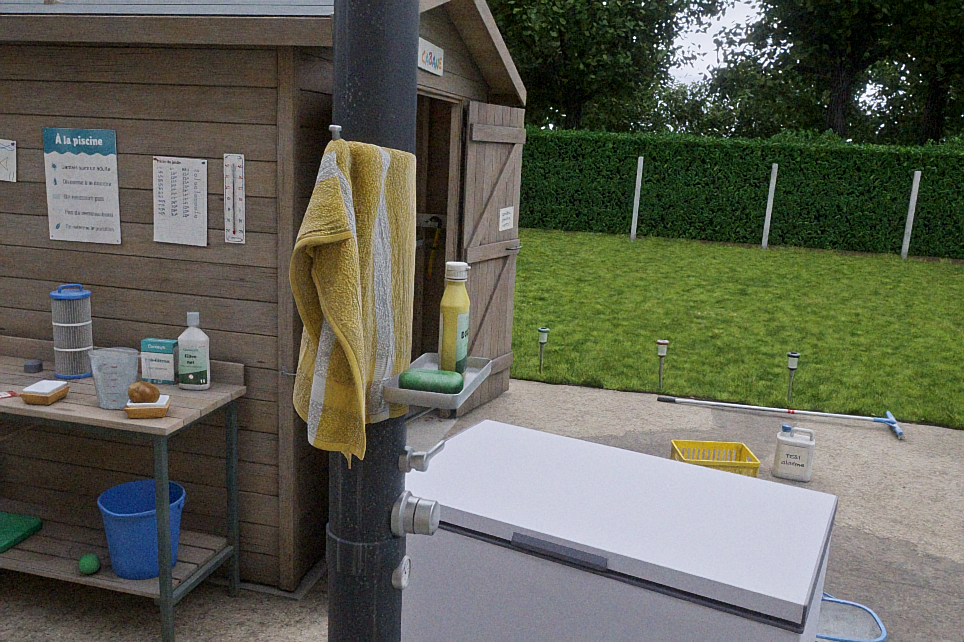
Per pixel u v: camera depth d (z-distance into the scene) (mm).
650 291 10323
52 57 2888
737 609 1632
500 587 1886
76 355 2885
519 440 2363
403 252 1109
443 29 4246
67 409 2578
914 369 6815
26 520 3001
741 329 8305
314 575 3217
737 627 1632
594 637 1790
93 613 2901
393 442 1165
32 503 3216
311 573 3231
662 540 1790
